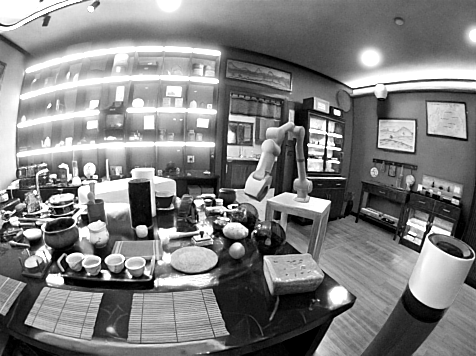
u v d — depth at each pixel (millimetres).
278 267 465
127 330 272
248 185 826
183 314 346
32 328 154
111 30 1472
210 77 2202
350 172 3662
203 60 2292
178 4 1279
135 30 1631
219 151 2705
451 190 1569
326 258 2052
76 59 1530
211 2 1299
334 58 2239
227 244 683
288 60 2646
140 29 1636
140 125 2246
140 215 722
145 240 653
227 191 1224
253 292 438
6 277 219
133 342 246
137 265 468
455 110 1296
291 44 2105
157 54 2003
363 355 542
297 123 3006
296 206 1079
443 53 852
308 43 1988
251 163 5410
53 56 1429
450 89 1239
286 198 1251
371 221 3137
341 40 1697
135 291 390
